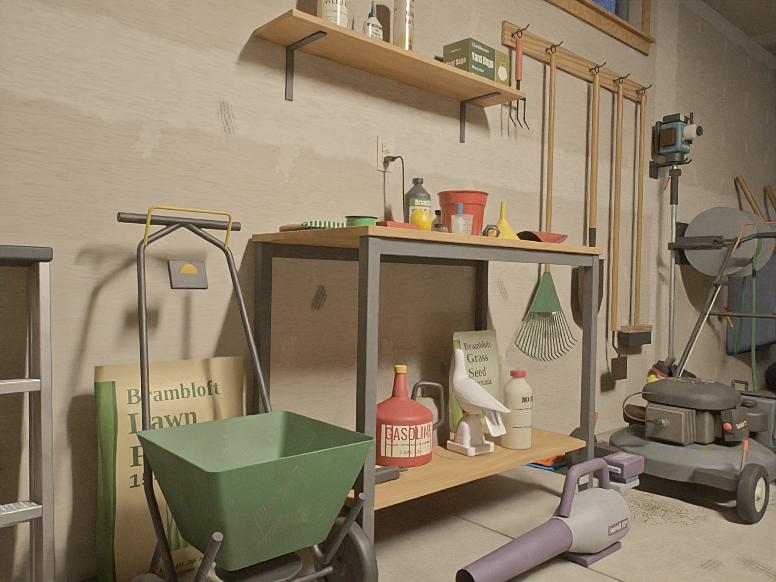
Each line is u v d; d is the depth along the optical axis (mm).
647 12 3242
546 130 2699
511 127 2536
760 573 1599
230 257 1554
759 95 4411
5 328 1365
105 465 1413
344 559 1362
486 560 1404
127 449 1433
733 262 3341
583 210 2915
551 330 2766
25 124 1380
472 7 2358
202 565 1057
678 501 2122
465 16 2333
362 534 1341
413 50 2160
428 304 2243
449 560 1635
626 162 3173
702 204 3811
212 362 1609
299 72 1852
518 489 2209
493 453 1863
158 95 1575
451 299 2324
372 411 1402
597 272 2031
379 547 1705
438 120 2252
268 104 1785
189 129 1631
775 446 2397
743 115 4219
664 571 1598
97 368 1423
